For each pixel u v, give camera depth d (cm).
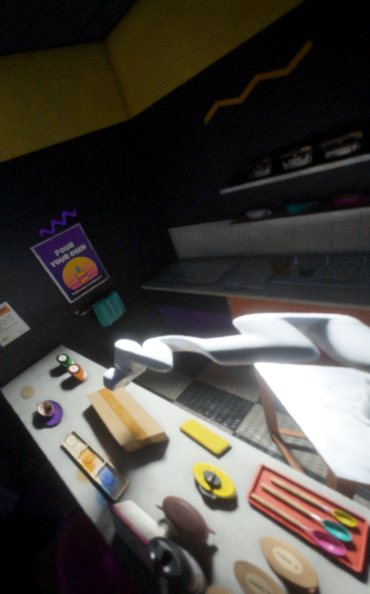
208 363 159.9
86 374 108.7
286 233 124.4
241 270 136.8
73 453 79.6
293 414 64.8
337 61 79.1
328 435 58.1
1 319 118.7
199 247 166.0
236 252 150.4
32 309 128.4
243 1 82.9
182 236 168.8
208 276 142.6
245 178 119.6
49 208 121.5
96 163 130.5
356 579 40.4
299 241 123.1
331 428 59.0
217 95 104.5
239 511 52.9
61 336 142.4
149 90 119.9
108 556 66.7
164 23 99.5
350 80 80.0
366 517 45.5
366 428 56.5
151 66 112.5
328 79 82.7
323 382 68.8
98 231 140.7
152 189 156.6
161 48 105.7
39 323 132.5
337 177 98.1
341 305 90.8
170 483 62.2
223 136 113.4
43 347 137.2
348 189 98.5
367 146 87.5
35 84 105.9
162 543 40.5
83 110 120.2
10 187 109.3
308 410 64.2
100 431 83.0
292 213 108.9
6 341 122.6
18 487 135.1
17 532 116.2
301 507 49.0
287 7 78.1
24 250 119.1
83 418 90.5
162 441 71.9
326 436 58.1
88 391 101.5
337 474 51.8
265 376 77.0
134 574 50.8
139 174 148.1
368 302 86.2
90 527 74.0
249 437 114.0
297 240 123.4
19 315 125.1
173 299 159.0
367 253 108.5
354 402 61.8
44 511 119.2
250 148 109.9
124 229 151.0
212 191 134.4
